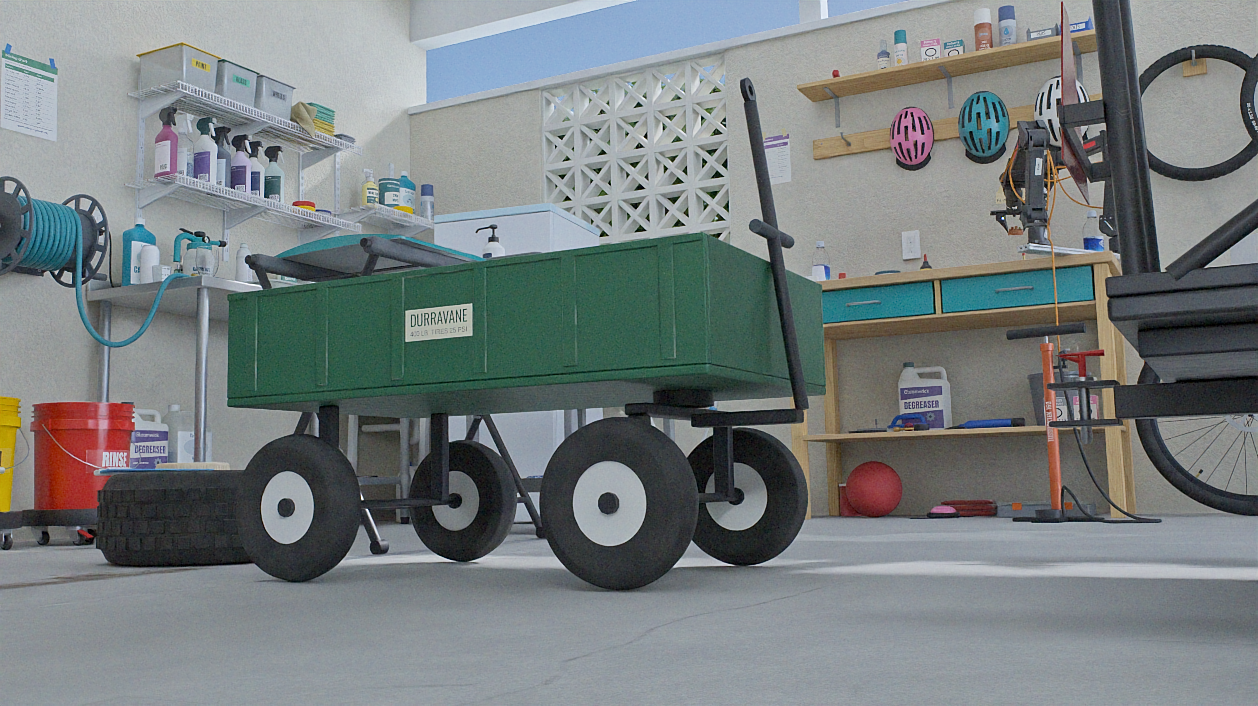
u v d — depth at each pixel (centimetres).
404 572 210.3
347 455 526.9
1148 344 119.3
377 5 590.6
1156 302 111.6
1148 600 137.8
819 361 202.7
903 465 469.3
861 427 478.9
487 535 229.2
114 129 443.5
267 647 113.6
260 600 162.6
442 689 87.9
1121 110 145.3
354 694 86.6
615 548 163.2
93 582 202.9
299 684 91.6
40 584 201.0
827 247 493.1
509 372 174.6
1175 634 108.7
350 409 214.4
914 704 78.1
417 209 599.5
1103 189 443.3
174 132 440.5
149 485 240.4
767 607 139.4
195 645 116.3
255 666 101.5
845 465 480.6
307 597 165.6
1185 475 386.8
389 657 105.1
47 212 381.2
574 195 559.8
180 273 406.7
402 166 599.0
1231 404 149.8
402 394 184.0
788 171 504.4
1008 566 193.3
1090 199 445.2
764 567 203.1
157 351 453.6
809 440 444.7
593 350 168.1
